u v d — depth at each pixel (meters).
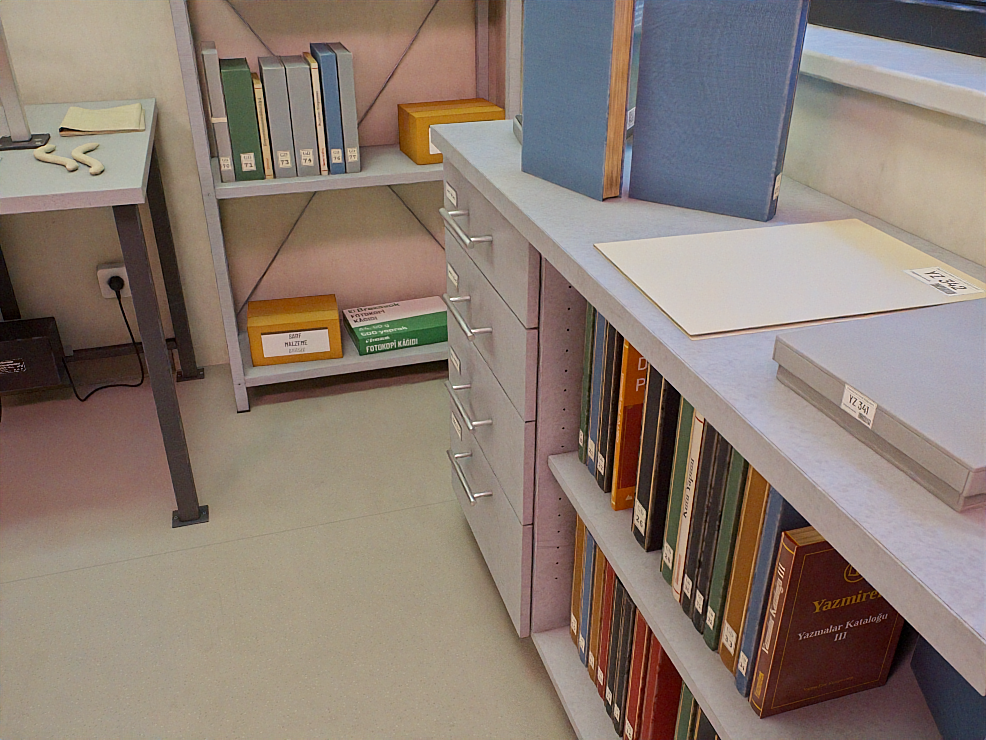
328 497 1.983
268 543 1.842
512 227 1.185
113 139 1.802
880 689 0.908
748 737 0.855
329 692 1.496
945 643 0.477
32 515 1.928
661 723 1.171
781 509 0.781
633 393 1.086
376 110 2.350
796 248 0.943
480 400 1.498
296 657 1.565
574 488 1.215
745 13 0.951
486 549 1.616
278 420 2.277
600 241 0.976
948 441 0.546
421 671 1.536
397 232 2.527
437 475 2.058
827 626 0.836
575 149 1.117
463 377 1.599
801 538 0.780
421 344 2.434
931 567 0.500
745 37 0.961
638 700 1.192
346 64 2.020
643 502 1.079
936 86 0.903
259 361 2.322
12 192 1.476
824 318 0.794
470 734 1.421
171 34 2.125
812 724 0.869
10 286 2.215
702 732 1.009
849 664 0.876
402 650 1.579
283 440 2.193
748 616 0.864
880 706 0.889
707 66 0.996
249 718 1.450
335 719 1.447
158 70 2.153
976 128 0.896
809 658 0.852
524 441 1.278
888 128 1.013
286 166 2.089
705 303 0.816
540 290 1.171
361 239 2.505
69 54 2.083
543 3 1.092
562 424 1.270
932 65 0.984
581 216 1.053
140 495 1.991
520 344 1.226
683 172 1.062
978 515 0.542
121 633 1.618
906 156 0.992
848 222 1.019
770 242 0.960
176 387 2.432
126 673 1.535
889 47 1.103
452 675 1.528
